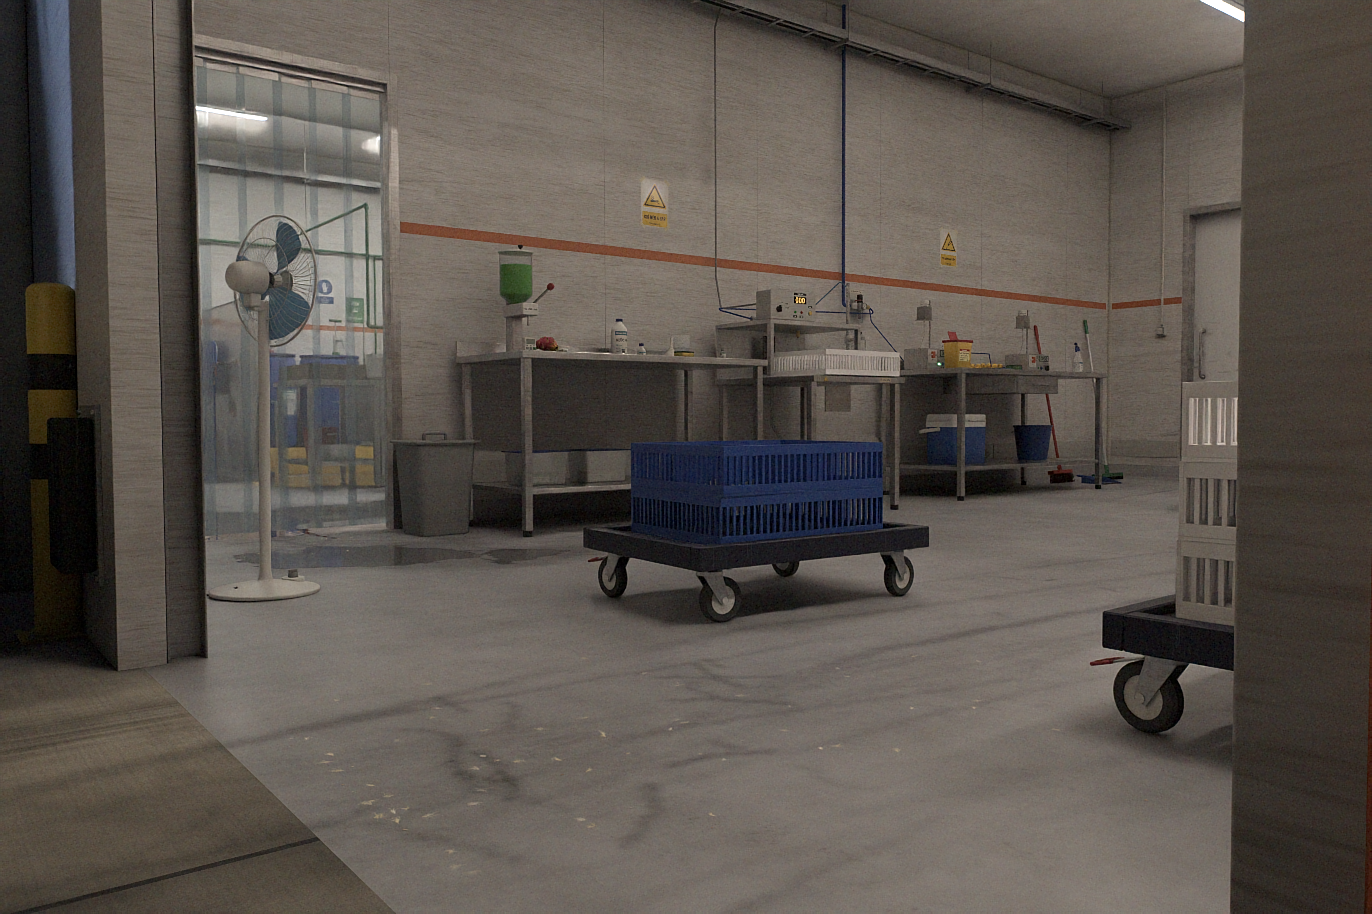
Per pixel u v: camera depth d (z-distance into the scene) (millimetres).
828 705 1997
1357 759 350
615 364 5390
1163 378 8725
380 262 11308
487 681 2187
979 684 2148
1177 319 8618
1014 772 1620
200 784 1581
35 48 3164
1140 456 8896
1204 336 8561
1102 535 4767
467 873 1270
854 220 7115
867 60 7151
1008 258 8197
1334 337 352
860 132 7128
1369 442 345
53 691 2121
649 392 6095
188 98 2397
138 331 2299
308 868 1285
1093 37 7555
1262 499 372
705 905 1184
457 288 5334
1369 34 341
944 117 7671
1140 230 8851
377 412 8059
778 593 3252
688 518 2941
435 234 5251
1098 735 1805
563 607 3028
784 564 3578
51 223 2976
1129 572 3654
